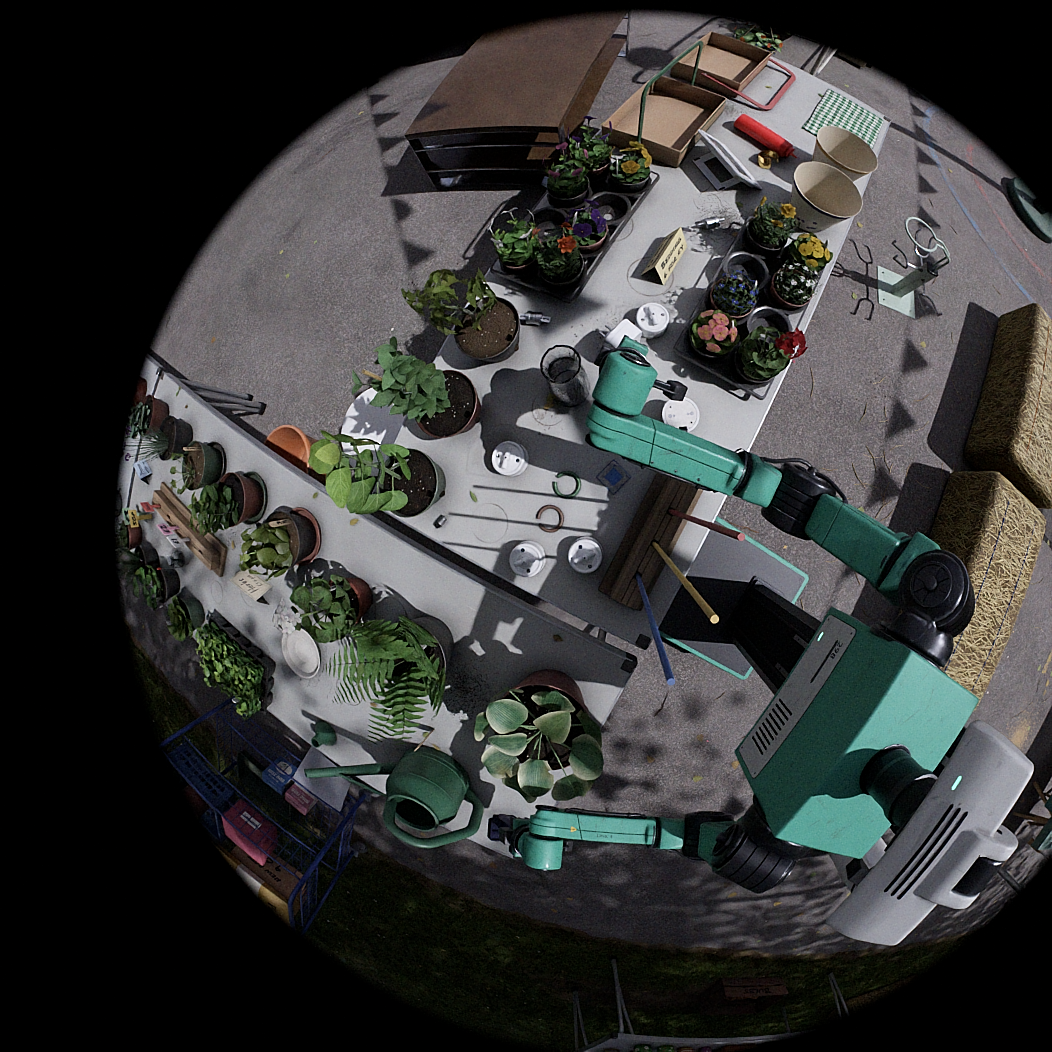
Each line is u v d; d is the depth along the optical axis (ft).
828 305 5.369
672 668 5.682
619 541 3.204
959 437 5.626
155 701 5.292
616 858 5.937
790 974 6.617
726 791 5.901
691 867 6.025
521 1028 6.565
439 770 3.034
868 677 1.513
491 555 3.168
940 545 5.298
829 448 5.539
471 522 3.141
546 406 3.087
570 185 2.506
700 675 5.709
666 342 3.098
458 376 2.763
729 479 2.102
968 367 5.541
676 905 6.110
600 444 1.984
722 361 2.981
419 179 4.869
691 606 4.801
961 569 1.449
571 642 3.250
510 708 2.541
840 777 1.399
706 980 6.457
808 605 5.703
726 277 2.764
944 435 5.610
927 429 5.588
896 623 1.542
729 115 2.903
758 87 2.863
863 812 1.426
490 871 5.880
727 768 5.863
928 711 1.398
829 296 5.358
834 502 1.913
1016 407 4.579
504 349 2.724
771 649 3.645
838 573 5.688
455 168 4.423
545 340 3.054
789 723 1.806
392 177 4.822
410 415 2.393
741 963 6.429
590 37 3.401
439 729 3.265
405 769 2.890
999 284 5.441
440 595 3.174
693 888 6.081
